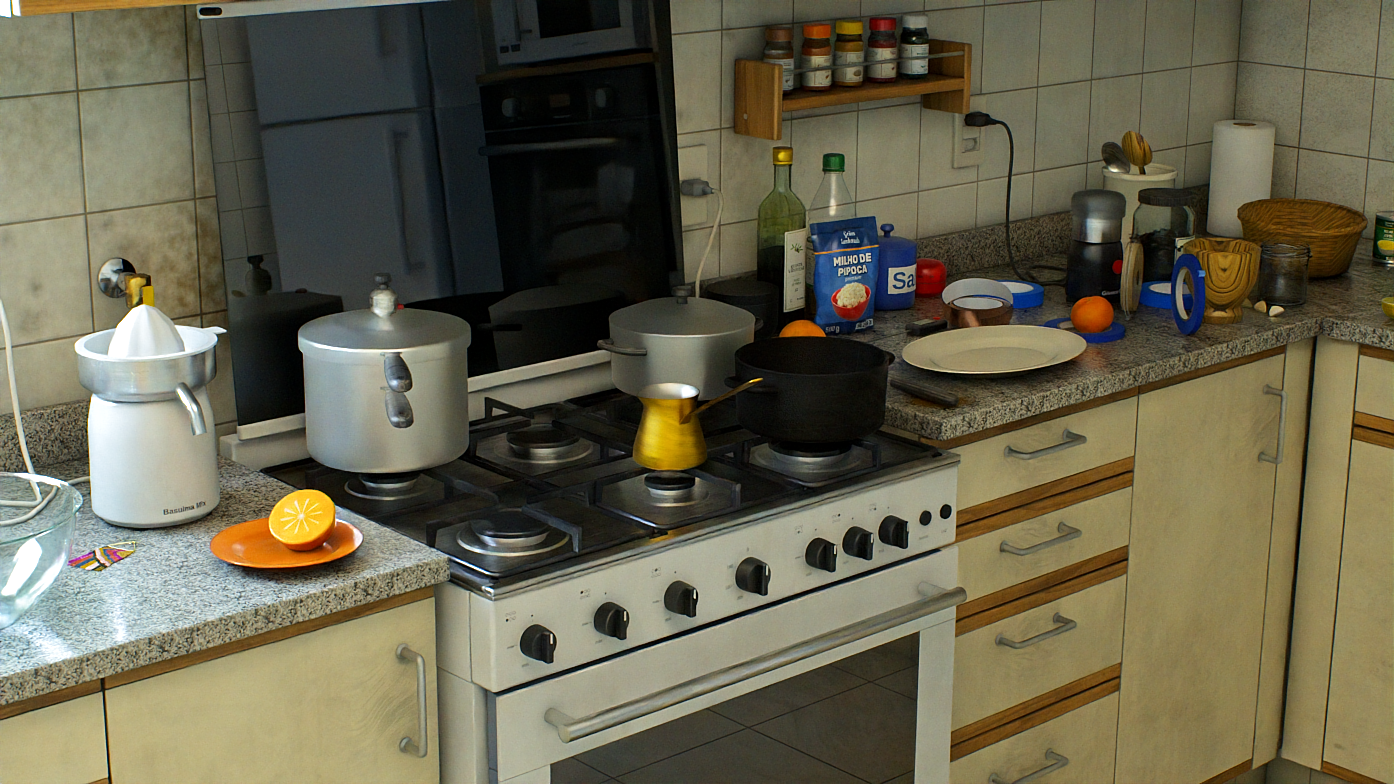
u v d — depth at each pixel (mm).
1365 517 3528
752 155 3418
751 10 3354
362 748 2403
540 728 2464
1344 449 3535
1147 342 3324
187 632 2190
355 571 2344
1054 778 3301
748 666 2588
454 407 2679
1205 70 4171
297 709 2333
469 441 2824
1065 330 3351
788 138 3463
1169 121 4127
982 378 3115
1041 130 3879
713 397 2975
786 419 2781
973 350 3245
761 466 2842
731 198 3407
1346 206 3909
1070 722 3299
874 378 2796
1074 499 3189
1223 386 3391
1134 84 4032
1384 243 3881
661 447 2672
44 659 2104
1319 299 3610
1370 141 4052
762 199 3452
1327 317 3489
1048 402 3058
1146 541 3336
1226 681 3573
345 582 2312
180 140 2748
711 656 2626
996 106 3784
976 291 3463
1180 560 3410
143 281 2674
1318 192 4154
